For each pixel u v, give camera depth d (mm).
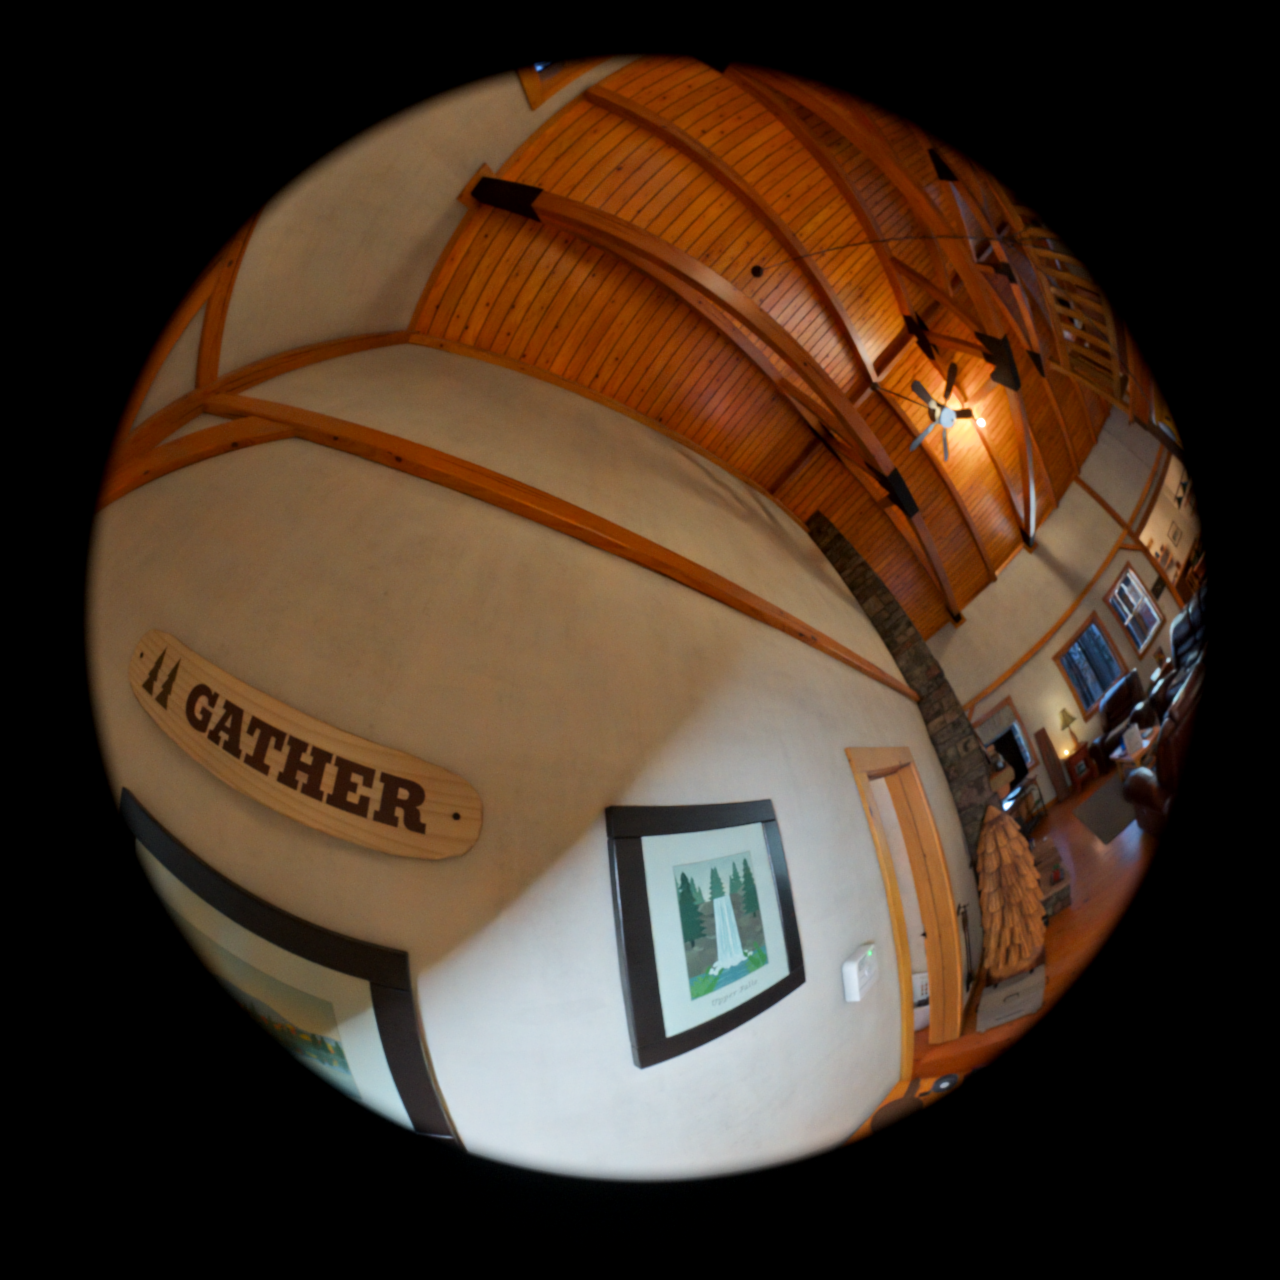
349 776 241
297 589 315
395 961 128
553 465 1068
